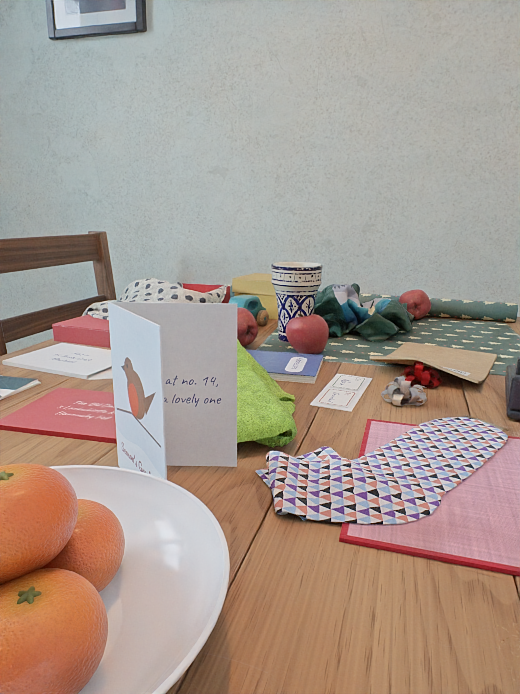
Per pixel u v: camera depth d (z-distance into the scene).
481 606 0.294
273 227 1.277
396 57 1.107
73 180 1.404
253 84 1.206
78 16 1.279
